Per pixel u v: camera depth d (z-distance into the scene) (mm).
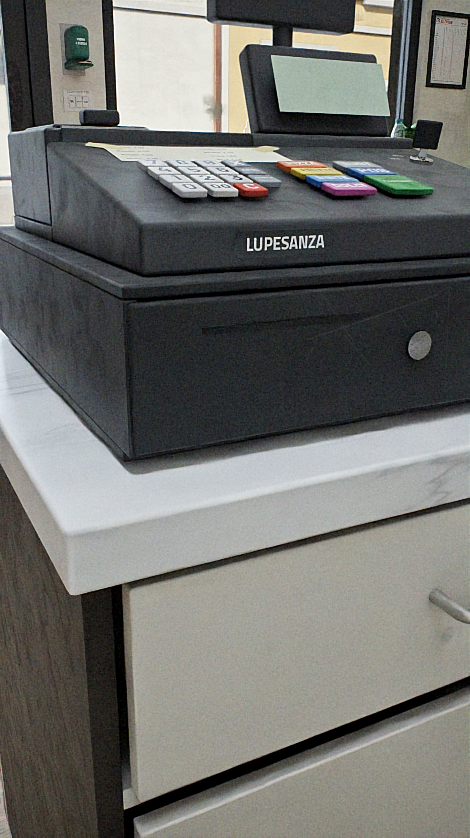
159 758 448
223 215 446
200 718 453
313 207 486
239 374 441
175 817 474
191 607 424
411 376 503
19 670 726
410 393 508
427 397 516
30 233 675
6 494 626
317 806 531
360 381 484
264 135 660
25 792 845
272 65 688
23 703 735
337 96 696
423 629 525
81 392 506
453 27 3569
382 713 966
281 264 461
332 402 479
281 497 424
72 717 493
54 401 566
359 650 501
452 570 519
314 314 452
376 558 481
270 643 461
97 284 435
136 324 401
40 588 536
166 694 435
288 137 670
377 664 513
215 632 438
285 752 809
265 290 443
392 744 549
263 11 735
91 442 485
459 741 587
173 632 424
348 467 448
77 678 457
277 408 461
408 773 569
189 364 423
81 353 491
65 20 2798
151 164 508
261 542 428
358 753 534
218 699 455
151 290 402
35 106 2830
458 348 515
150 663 423
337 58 721
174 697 439
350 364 476
